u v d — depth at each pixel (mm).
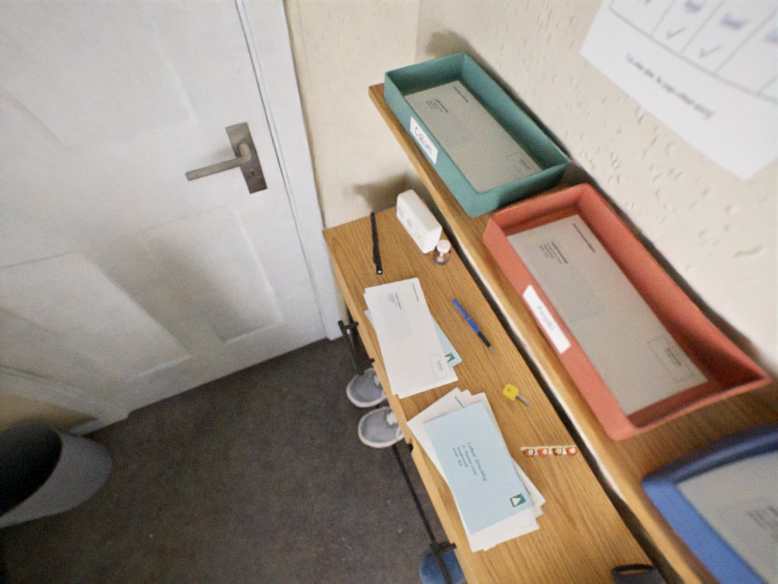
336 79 766
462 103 593
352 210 1091
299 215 1005
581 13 425
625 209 455
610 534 627
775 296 356
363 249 877
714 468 363
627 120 414
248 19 612
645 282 440
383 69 788
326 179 964
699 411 389
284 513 1376
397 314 795
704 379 398
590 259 464
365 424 1288
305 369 1620
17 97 625
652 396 389
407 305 805
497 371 750
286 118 775
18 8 562
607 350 411
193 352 1361
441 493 651
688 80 355
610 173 457
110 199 781
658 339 417
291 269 1202
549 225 487
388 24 717
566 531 627
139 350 1231
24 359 1063
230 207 930
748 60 327
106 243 861
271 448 1476
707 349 398
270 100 732
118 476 1423
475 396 723
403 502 1399
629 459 367
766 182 335
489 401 723
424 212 835
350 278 841
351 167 964
